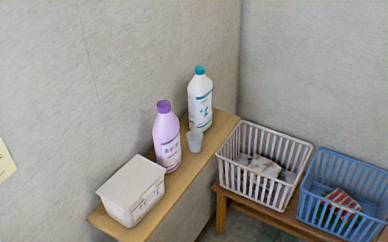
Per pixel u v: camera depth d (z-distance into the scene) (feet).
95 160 3.084
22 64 2.125
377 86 4.316
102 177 3.256
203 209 6.138
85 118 2.797
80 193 3.047
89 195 3.170
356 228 4.637
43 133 2.462
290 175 5.899
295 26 4.478
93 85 2.753
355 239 4.921
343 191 5.234
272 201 5.529
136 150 3.616
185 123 4.138
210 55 4.371
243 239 6.504
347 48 4.259
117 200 2.937
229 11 4.427
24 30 2.055
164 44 3.419
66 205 2.932
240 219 6.836
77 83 2.595
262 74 5.205
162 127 3.217
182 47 3.729
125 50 2.947
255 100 5.564
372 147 4.866
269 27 4.693
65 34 2.342
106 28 2.664
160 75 3.542
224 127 4.057
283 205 5.460
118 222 3.167
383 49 4.007
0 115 2.103
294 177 5.865
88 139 2.912
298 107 5.192
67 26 2.333
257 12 4.658
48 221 2.794
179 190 3.414
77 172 2.923
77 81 2.588
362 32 4.037
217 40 4.402
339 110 4.833
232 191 5.705
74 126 2.717
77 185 2.977
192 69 4.085
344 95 4.657
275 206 5.455
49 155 2.581
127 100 3.205
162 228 4.860
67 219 3.001
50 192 2.713
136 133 3.513
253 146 6.185
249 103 5.667
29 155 2.411
